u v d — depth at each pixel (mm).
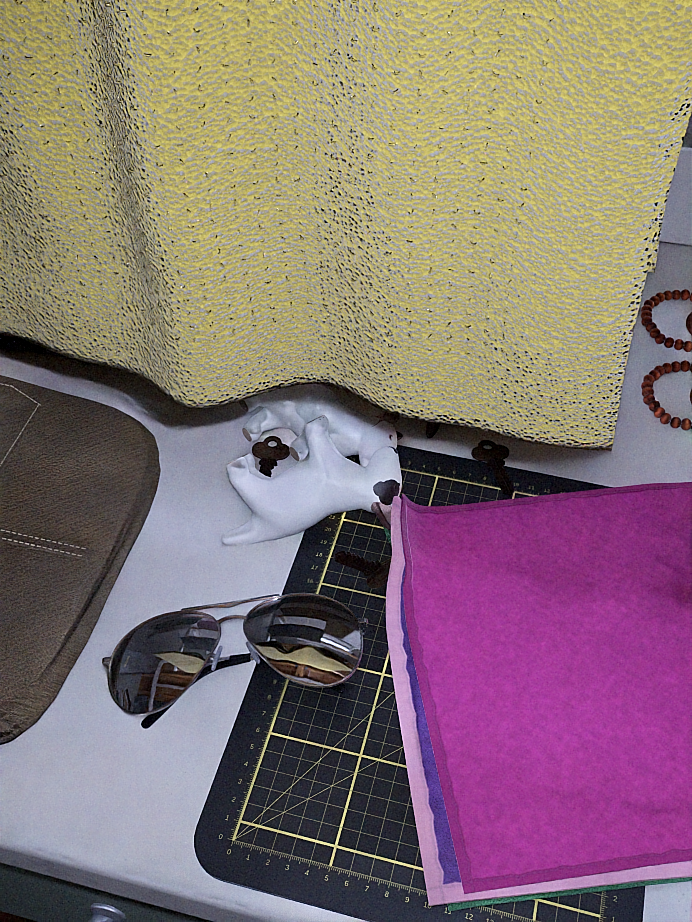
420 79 356
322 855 530
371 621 619
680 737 569
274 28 366
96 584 605
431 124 370
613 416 447
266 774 557
